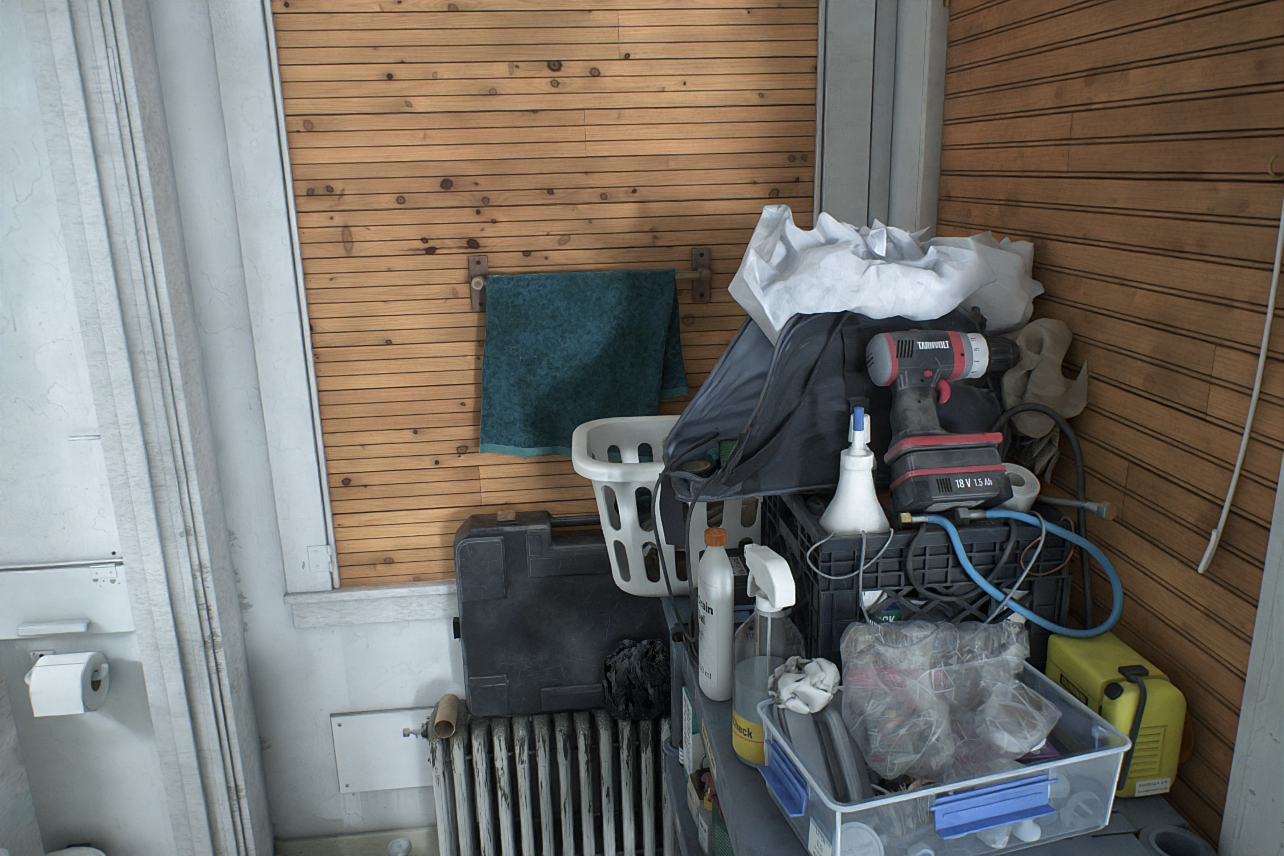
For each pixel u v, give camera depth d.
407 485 2.030
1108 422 1.296
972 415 1.324
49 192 1.722
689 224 1.946
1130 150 1.217
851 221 1.959
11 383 1.803
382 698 2.156
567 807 2.050
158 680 1.895
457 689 2.169
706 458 1.477
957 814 0.992
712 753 1.280
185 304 1.787
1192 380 1.122
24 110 1.683
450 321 1.948
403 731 2.043
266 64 1.767
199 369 1.896
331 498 2.020
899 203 1.913
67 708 1.850
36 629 1.892
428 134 1.848
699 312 1.997
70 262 1.671
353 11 1.777
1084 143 1.320
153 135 1.678
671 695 1.888
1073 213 1.353
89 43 1.584
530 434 1.945
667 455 1.404
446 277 1.924
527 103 1.852
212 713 1.919
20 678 1.960
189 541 1.826
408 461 2.016
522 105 1.852
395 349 1.951
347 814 2.225
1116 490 1.285
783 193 1.949
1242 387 1.043
